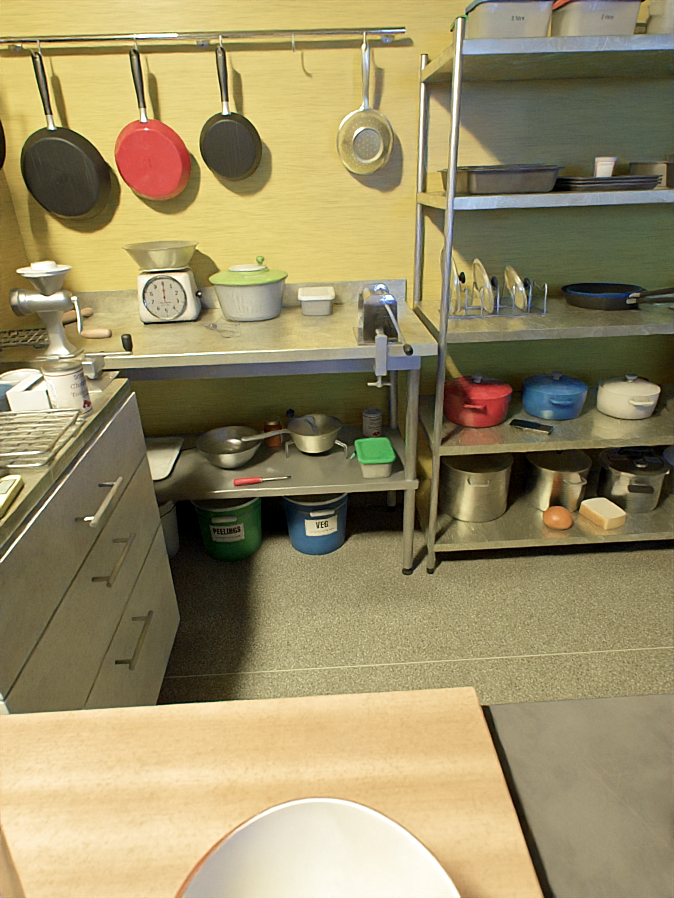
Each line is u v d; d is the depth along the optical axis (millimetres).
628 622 1823
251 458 2075
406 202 1966
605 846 401
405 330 1714
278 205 1950
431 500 1937
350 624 1852
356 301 2092
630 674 1637
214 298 2062
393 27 1696
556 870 389
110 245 1980
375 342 1559
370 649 1752
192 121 1827
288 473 1963
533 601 1924
